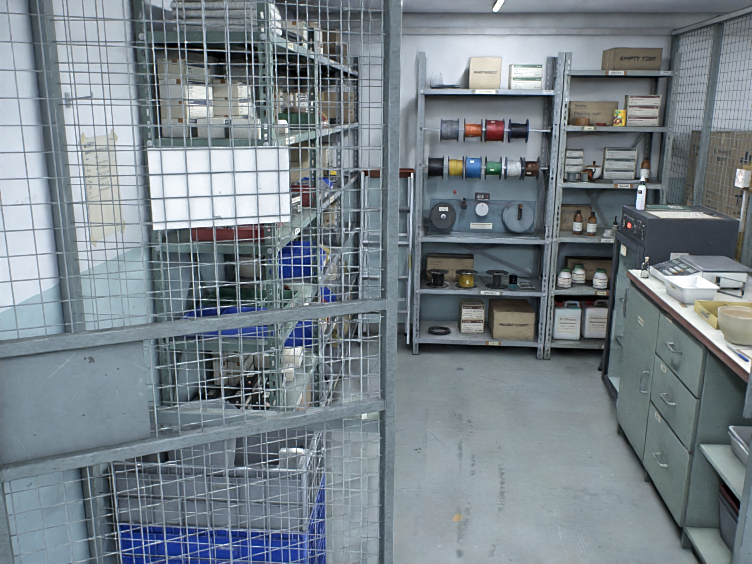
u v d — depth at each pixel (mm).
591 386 4308
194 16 2264
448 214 4655
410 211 4885
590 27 4633
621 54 4301
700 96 4690
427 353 4855
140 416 1536
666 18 4585
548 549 2717
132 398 1520
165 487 2103
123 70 2175
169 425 2293
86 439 1498
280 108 3748
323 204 3405
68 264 1815
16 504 1667
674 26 4593
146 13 2335
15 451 1442
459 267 4885
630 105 4425
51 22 1686
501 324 4775
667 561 2652
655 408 3046
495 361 4715
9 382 1406
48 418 1454
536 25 4655
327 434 3647
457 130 4481
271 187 1536
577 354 4864
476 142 4875
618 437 3645
